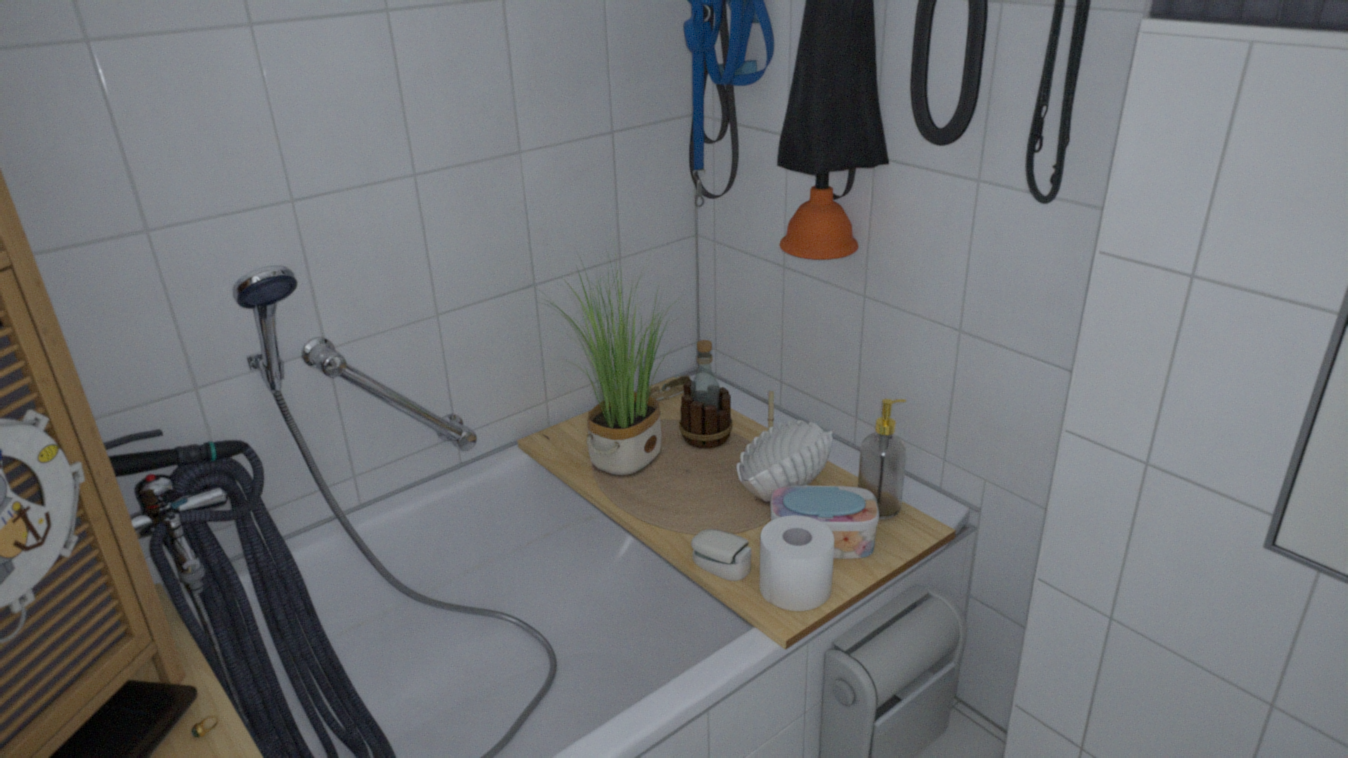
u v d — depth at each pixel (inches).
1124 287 46.26
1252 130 39.97
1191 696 50.80
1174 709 51.86
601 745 49.71
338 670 67.11
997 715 71.85
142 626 50.56
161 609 51.67
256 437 62.42
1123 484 49.73
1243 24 39.51
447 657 72.57
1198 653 49.65
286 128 56.99
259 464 60.92
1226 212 41.72
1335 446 41.38
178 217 54.98
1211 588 47.91
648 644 74.64
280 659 64.86
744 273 77.82
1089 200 53.36
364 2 57.37
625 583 78.48
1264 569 45.56
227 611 62.01
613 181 73.51
